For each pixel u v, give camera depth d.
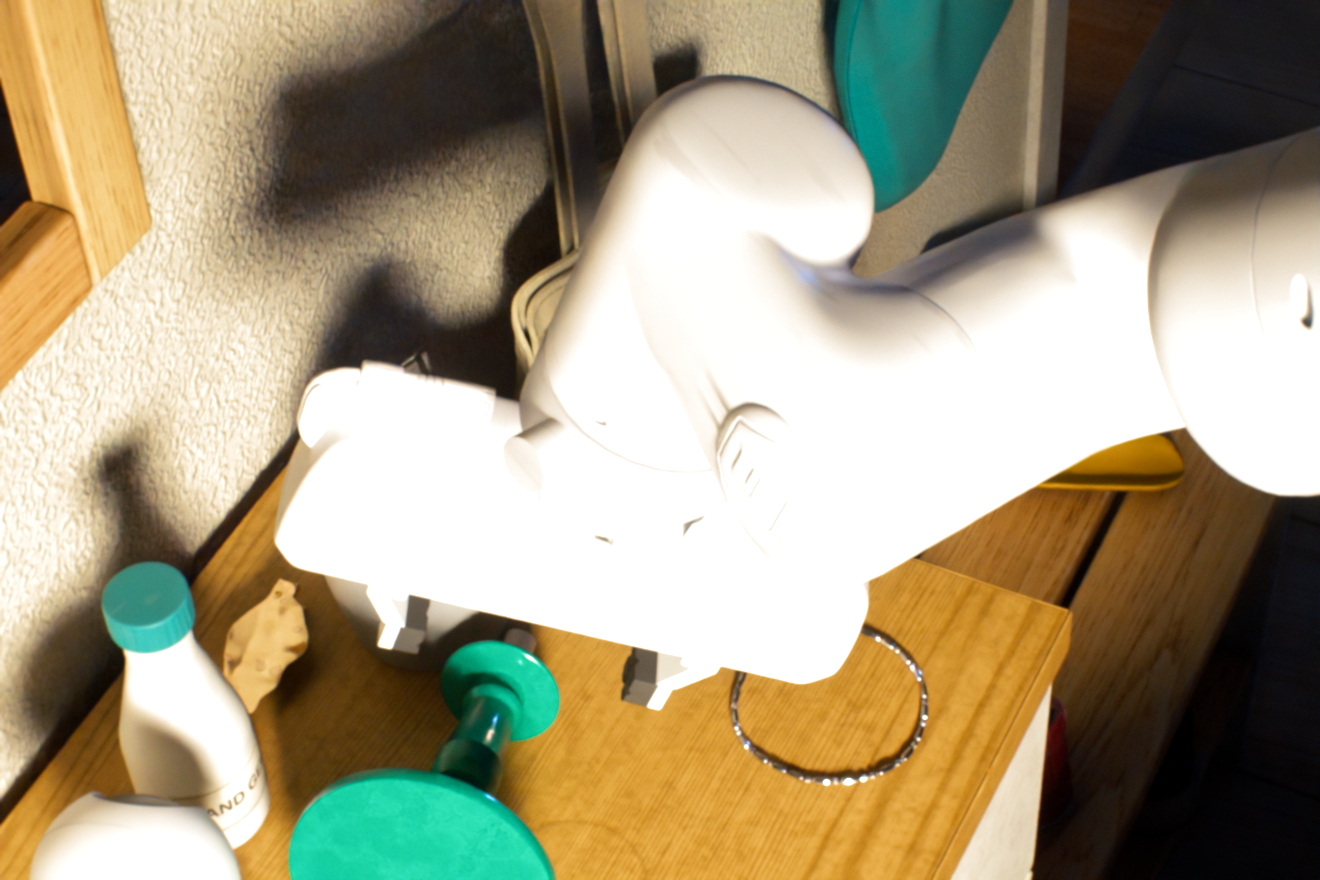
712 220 0.715
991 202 2.178
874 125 1.598
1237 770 2.193
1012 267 0.732
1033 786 1.135
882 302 0.709
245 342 1.131
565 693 1.067
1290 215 0.565
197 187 1.057
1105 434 0.752
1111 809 1.621
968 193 2.105
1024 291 0.726
